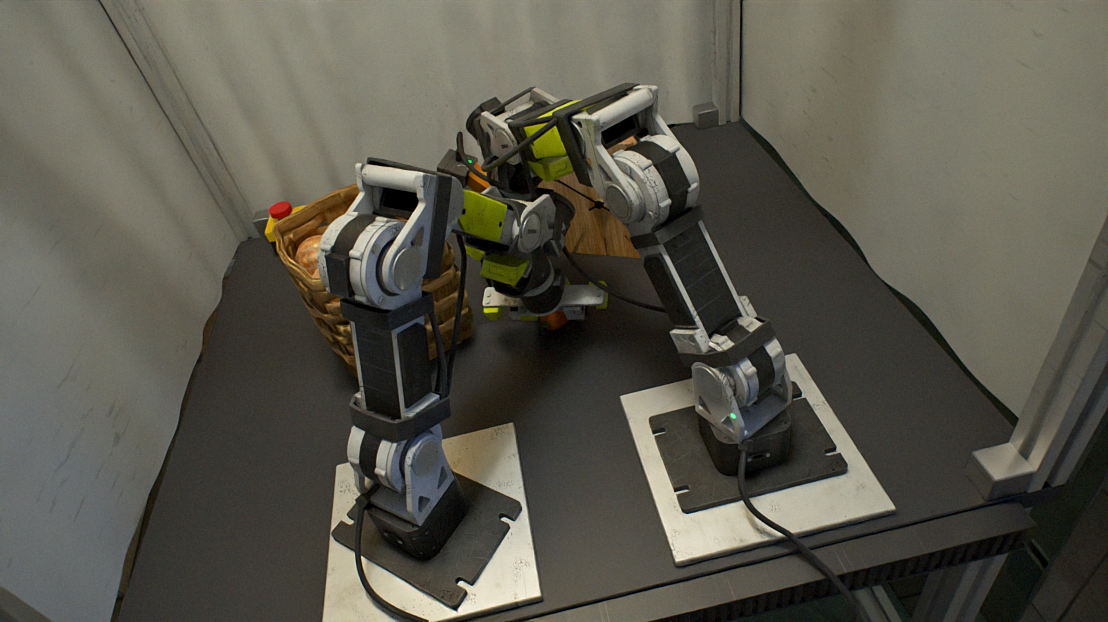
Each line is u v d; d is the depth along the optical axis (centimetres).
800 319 90.0
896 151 82.3
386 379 63.1
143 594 76.5
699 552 67.5
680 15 122.0
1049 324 65.5
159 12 108.8
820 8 93.1
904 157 81.0
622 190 62.1
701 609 64.7
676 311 66.6
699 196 115.5
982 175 69.8
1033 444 65.7
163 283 103.2
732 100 129.2
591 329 95.7
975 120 69.2
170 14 109.4
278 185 131.4
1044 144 60.3
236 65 115.6
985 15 64.4
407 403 63.1
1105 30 51.9
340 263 55.5
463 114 127.0
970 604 85.2
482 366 94.1
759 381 64.7
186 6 109.5
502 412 87.2
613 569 68.8
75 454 76.2
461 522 73.9
